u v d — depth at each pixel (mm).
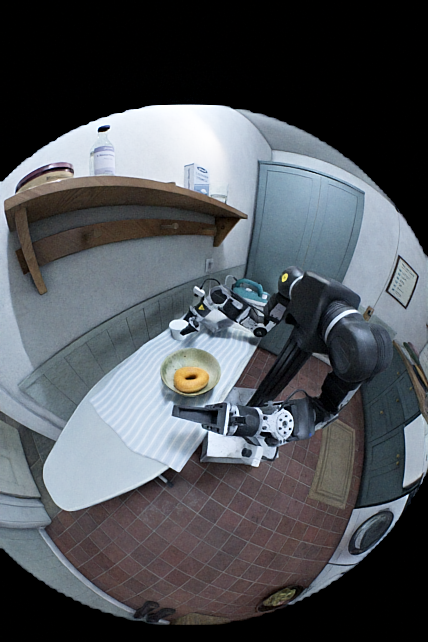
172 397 426
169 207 404
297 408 249
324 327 212
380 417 757
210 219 602
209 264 803
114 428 355
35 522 359
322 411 247
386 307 725
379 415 784
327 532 417
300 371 1618
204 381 387
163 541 593
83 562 326
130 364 510
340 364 173
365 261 682
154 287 603
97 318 461
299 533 512
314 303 226
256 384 1503
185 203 346
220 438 716
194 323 487
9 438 754
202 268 799
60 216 185
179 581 347
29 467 768
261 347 1891
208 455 658
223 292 445
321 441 1015
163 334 625
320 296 205
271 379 468
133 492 835
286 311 342
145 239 431
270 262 1132
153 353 548
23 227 93
